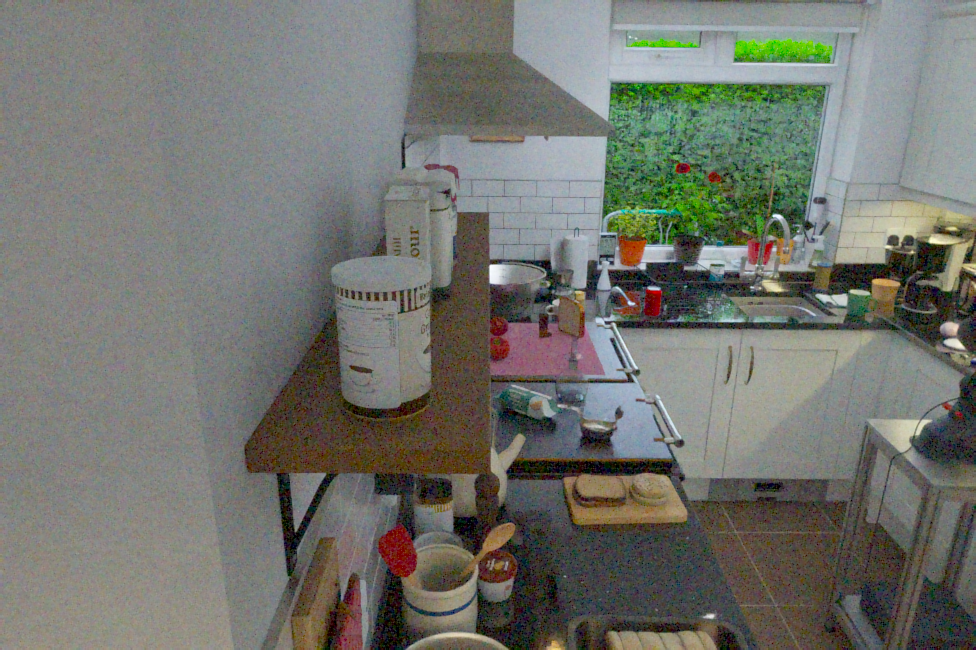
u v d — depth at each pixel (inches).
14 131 15.58
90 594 19.82
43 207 16.15
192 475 18.54
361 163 40.55
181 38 16.66
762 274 130.88
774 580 108.54
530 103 63.74
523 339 101.52
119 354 17.38
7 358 17.40
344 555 34.64
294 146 26.47
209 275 18.46
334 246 33.57
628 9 123.87
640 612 51.58
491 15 70.71
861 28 127.44
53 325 17.11
